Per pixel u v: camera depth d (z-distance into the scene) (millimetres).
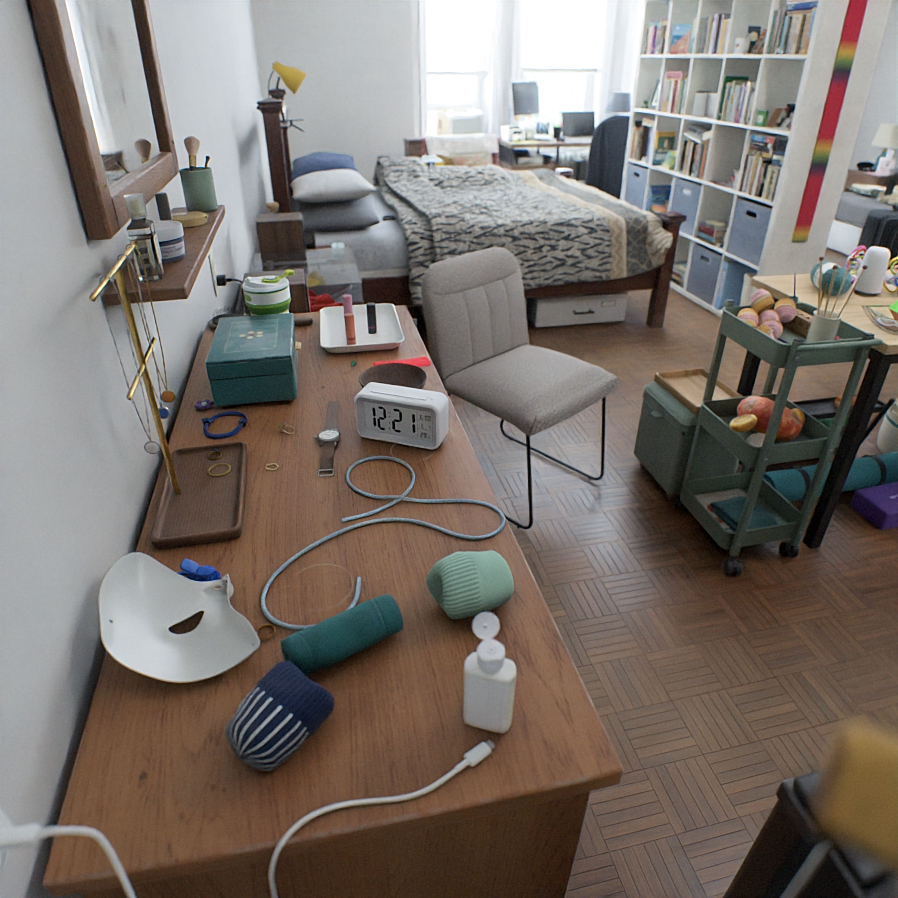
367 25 4876
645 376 3162
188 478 883
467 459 938
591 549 2052
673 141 4341
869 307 1877
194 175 1156
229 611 656
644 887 1194
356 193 3161
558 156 5616
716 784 1371
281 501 850
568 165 6234
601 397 2087
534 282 3418
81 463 668
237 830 481
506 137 5614
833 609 1812
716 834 1277
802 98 2982
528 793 510
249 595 701
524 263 3370
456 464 926
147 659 593
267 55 4840
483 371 2090
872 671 1620
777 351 1594
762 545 2060
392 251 3245
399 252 3257
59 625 570
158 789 509
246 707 520
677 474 2178
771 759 1418
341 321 1418
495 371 2077
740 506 2043
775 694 1569
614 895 1183
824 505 1960
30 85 621
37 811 483
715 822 1299
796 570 1956
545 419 1908
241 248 2450
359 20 4847
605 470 2444
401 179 4058
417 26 4980
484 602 651
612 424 2749
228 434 992
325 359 1249
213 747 542
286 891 543
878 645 1694
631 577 1939
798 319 1793
